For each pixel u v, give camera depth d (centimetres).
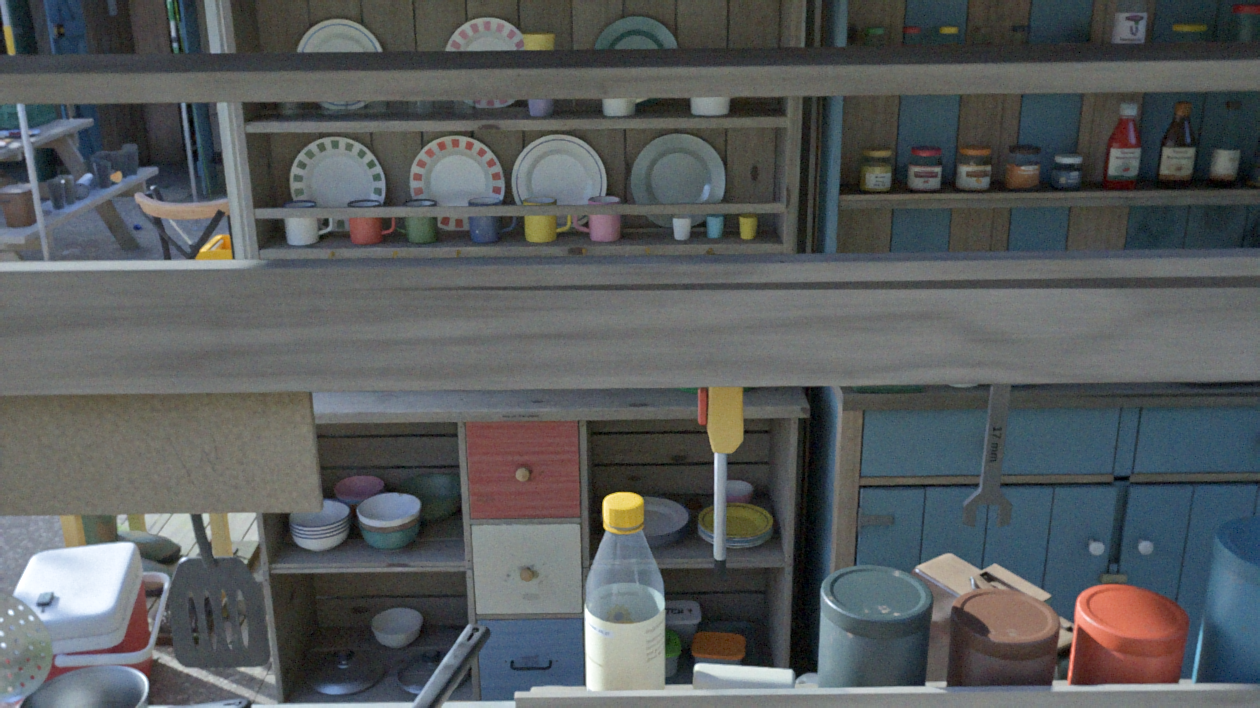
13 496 90.0
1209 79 78.2
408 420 263.3
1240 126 279.7
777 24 272.4
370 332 83.4
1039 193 265.8
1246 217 287.1
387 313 83.0
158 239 763.2
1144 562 262.8
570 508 272.7
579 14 271.4
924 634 97.0
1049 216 286.2
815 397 290.6
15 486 89.7
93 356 83.8
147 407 87.8
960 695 93.1
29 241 611.5
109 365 84.1
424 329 83.4
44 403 87.6
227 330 83.3
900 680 96.9
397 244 273.9
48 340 83.4
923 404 250.1
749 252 271.5
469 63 80.6
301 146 280.6
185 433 88.4
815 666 295.5
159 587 350.7
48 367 84.1
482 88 78.0
